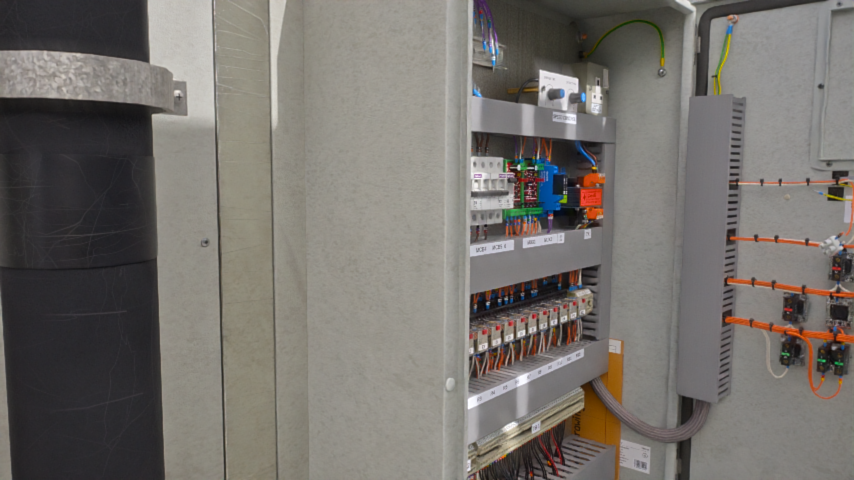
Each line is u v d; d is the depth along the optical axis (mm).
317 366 702
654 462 1093
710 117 938
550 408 998
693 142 958
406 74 593
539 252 911
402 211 608
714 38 993
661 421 1080
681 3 941
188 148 588
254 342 657
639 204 1077
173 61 572
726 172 928
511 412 883
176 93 337
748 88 964
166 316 583
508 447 906
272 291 669
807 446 940
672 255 1049
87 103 278
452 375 599
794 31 916
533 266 901
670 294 1056
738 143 951
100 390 290
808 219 920
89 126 279
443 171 574
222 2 604
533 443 996
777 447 969
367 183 634
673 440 1018
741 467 1007
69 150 276
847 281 871
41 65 261
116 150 288
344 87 645
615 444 1119
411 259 605
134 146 296
